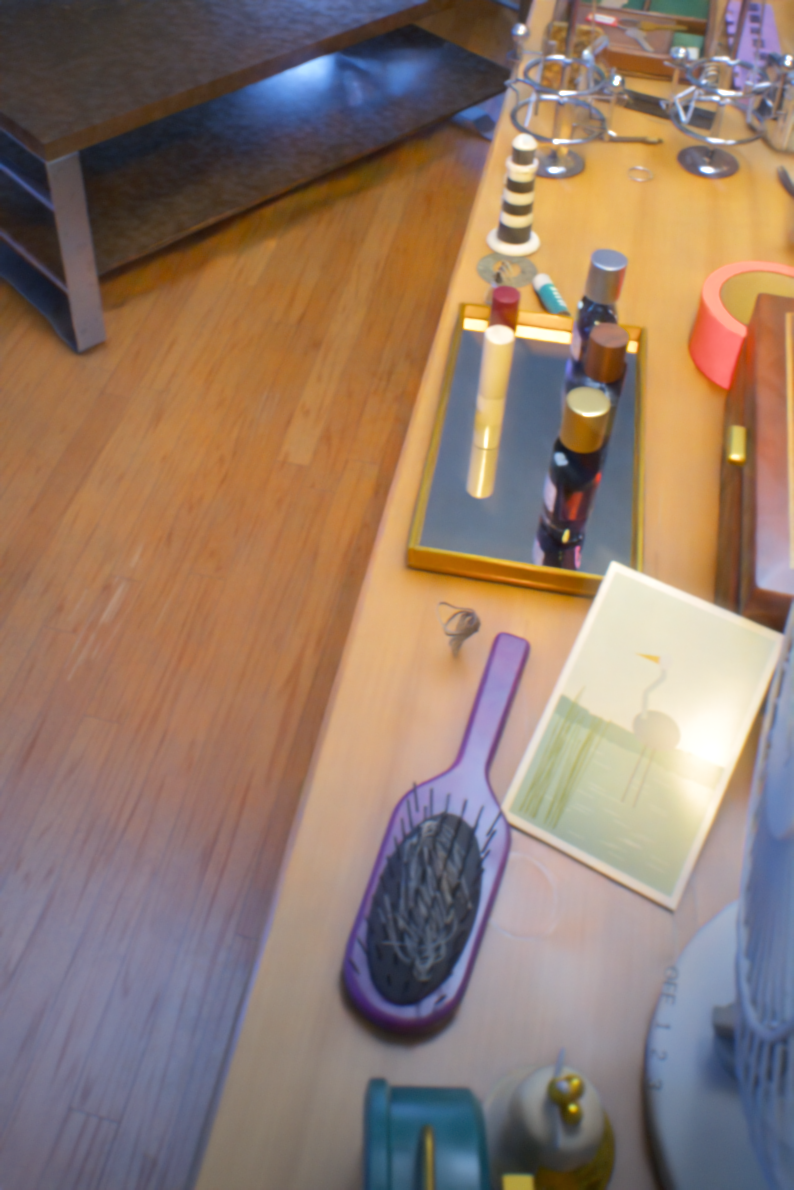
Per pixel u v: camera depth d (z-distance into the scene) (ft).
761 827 1.209
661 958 1.774
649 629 1.995
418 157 8.793
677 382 2.805
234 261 7.732
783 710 1.175
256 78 6.810
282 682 5.264
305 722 5.109
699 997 1.656
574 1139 1.427
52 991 4.224
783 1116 1.501
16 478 6.197
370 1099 1.364
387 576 2.339
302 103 8.302
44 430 6.480
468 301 3.035
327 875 1.868
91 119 6.223
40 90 6.464
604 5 4.418
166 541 5.885
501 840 1.871
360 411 6.644
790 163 3.601
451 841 1.803
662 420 2.702
